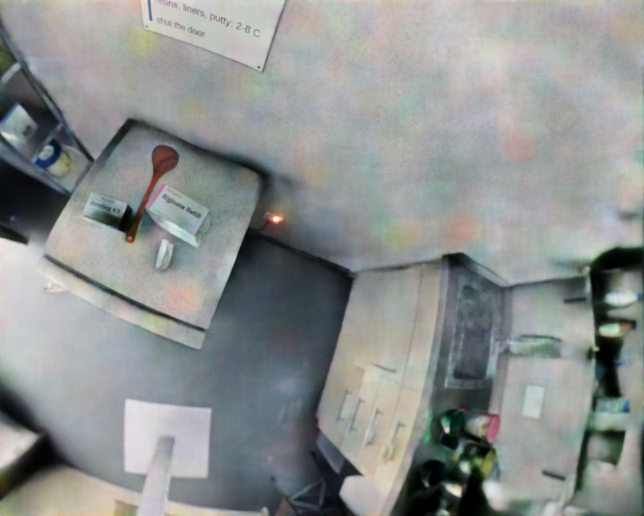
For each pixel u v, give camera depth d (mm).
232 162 733
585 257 483
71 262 495
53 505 393
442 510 458
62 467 670
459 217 630
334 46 337
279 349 1380
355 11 271
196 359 1213
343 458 949
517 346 751
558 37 155
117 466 822
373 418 839
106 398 963
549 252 567
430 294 917
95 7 332
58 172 1068
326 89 425
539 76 216
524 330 753
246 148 699
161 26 368
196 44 398
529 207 455
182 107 601
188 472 936
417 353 831
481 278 915
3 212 1025
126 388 1025
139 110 664
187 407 1095
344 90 413
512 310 859
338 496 1082
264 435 1163
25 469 497
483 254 768
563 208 391
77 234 521
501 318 893
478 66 262
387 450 674
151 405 1029
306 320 1493
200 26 358
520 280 843
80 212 539
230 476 1003
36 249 1065
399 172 566
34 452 606
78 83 593
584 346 455
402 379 828
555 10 131
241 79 463
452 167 474
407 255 1038
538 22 158
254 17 323
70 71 542
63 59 494
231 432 1117
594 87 165
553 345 588
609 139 199
